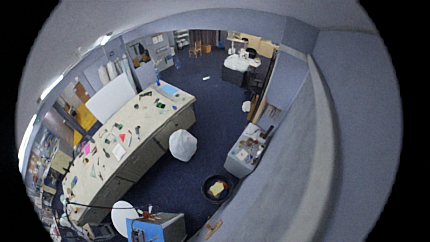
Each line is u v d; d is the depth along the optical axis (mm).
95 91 2488
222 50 5988
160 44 3693
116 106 1957
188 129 2620
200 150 2304
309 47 535
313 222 62
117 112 1941
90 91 2263
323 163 123
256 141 1503
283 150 579
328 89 229
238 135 2482
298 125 520
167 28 1528
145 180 1900
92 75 2103
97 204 973
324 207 65
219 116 2820
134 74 3183
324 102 201
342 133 122
